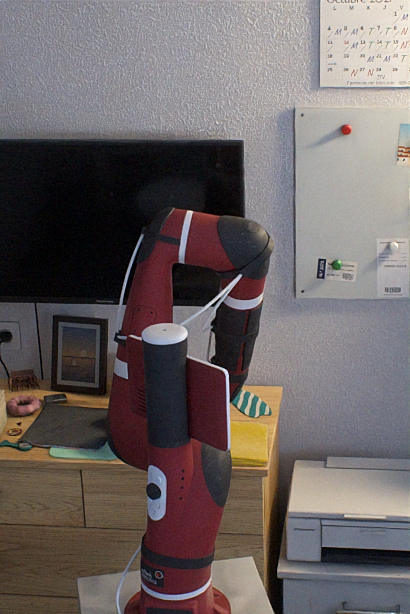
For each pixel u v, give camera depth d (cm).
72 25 311.2
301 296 329.0
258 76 310.0
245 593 256.3
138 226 319.1
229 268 245.9
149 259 245.3
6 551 317.0
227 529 306.1
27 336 345.0
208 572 243.3
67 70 315.6
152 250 245.0
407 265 322.0
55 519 311.5
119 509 308.0
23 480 308.5
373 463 329.2
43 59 315.4
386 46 302.6
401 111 307.5
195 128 317.0
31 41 314.1
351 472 324.6
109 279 325.6
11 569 318.8
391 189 315.2
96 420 321.3
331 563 313.2
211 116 315.3
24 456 306.4
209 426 229.0
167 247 244.3
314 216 320.4
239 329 257.5
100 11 309.0
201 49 309.3
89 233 321.5
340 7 300.6
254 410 324.6
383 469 325.9
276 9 303.3
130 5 307.5
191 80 312.5
